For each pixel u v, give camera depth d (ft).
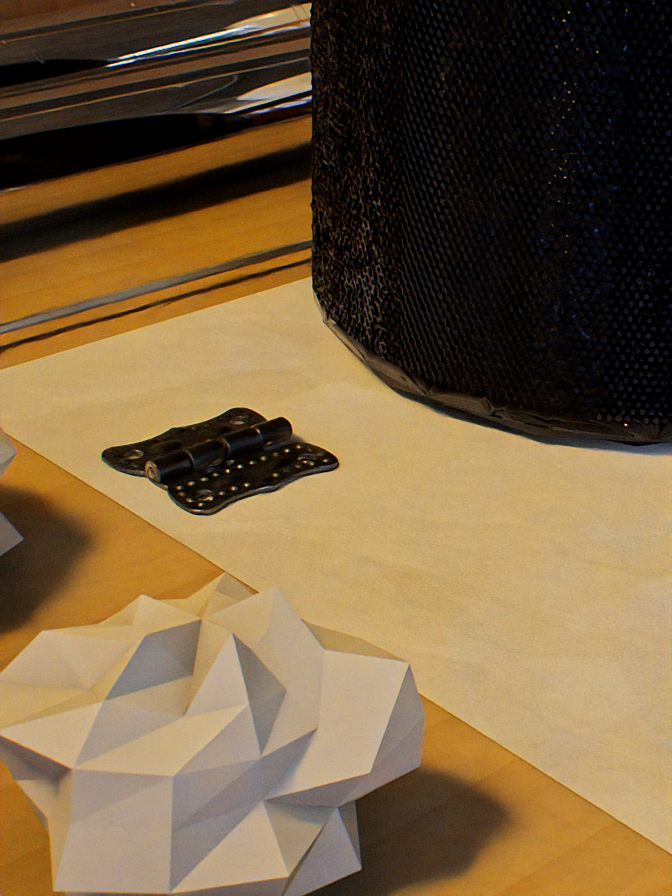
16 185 1.710
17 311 1.645
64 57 1.929
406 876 1.072
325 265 1.577
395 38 1.421
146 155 1.793
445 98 1.410
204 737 0.976
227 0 2.062
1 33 1.909
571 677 1.238
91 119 1.762
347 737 1.018
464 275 1.460
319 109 1.543
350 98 1.481
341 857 1.033
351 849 1.037
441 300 1.474
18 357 1.574
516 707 1.207
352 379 1.572
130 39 1.977
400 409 1.532
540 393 1.474
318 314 1.671
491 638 1.270
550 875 1.079
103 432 1.475
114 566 1.320
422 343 1.498
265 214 1.854
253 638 1.016
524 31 1.363
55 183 1.736
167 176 1.821
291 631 1.028
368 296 1.527
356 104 1.476
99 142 1.761
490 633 1.274
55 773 0.993
